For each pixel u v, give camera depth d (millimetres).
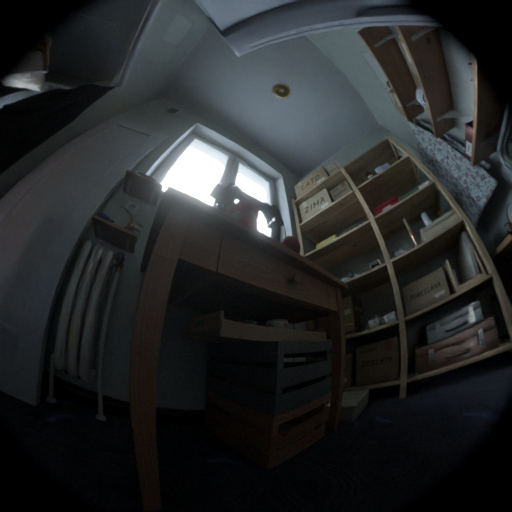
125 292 627
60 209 397
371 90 803
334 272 1683
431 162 628
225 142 1861
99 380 322
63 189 418
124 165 733
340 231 1775
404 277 996
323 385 472
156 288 275
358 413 438
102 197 583
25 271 208
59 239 369
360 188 1225
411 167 832
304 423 349
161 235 318
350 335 920
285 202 1988
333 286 718
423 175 879
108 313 481
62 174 415
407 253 743
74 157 482
